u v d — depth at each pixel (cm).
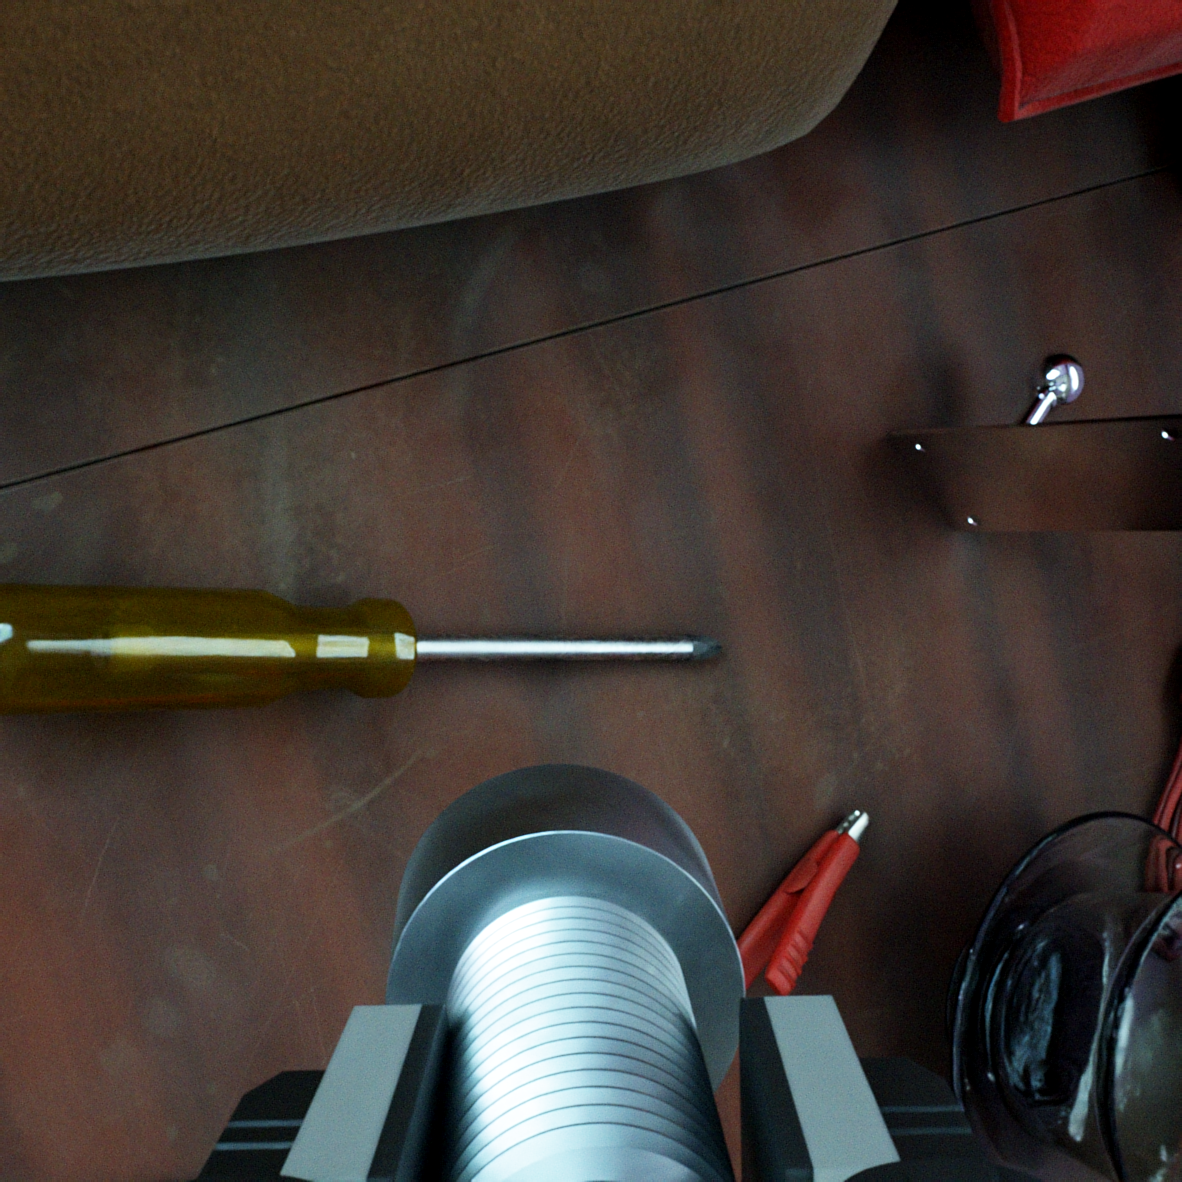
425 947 15.6
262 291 40.4
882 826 52.0
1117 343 57.6
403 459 42.6
